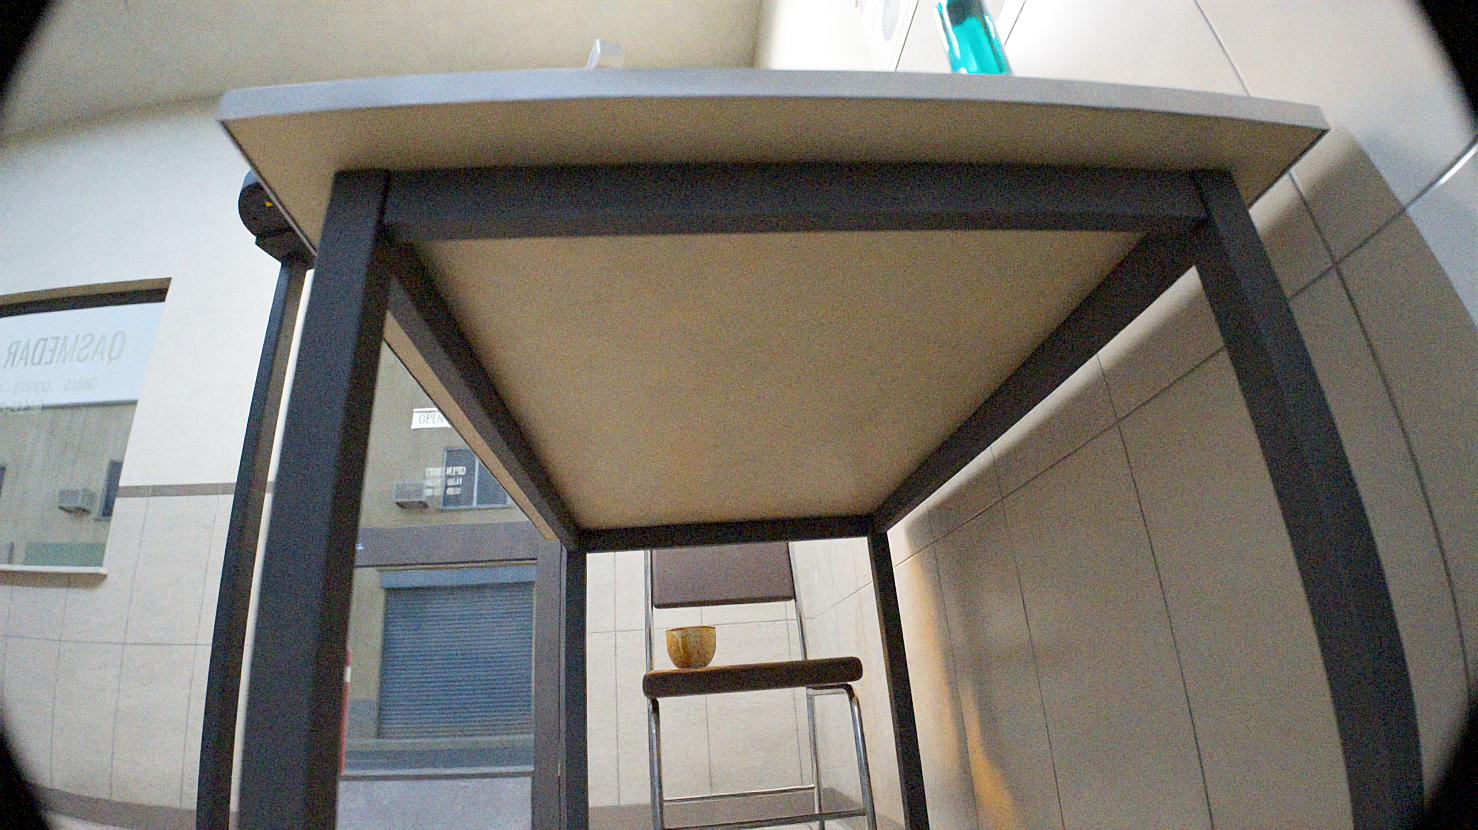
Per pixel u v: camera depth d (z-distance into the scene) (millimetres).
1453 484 363
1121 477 723
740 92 389
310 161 405
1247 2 500
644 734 2248
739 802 2187
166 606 2271
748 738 2265
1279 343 413
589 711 2264
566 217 416
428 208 410
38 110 2987
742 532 1334
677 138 419
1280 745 503
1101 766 758
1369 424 429
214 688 964
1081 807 796
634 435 875
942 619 1248
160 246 2834
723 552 1731
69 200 2906
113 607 2248
